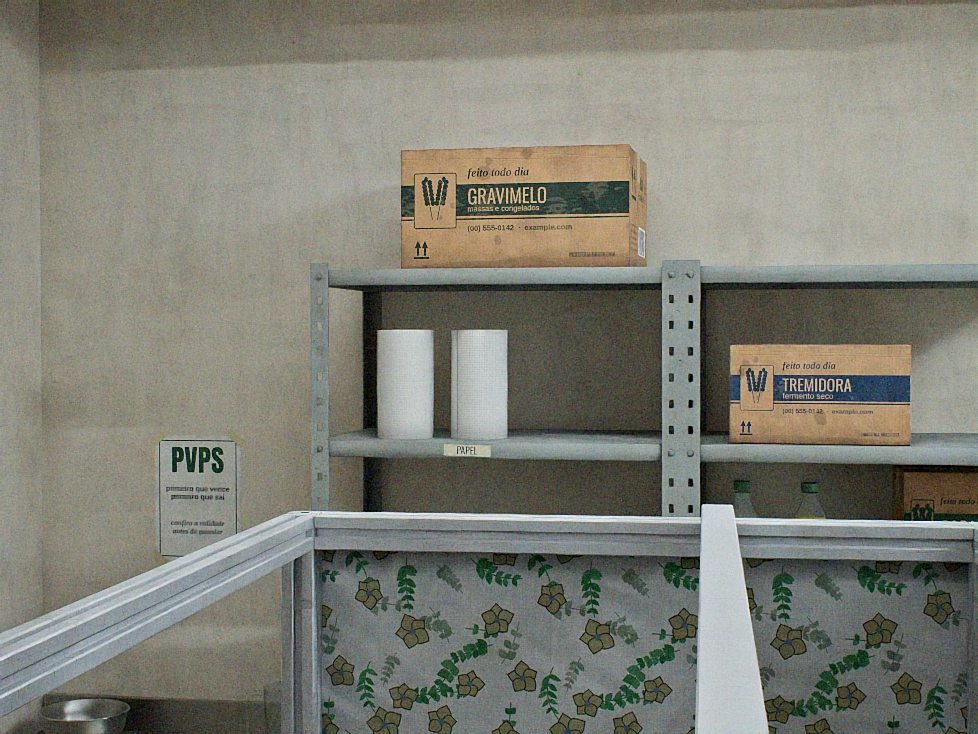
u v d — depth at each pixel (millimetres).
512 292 3362
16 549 3436
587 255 2917
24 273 3471
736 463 3285
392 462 3416
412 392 3004
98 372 3532
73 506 3549
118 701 3441
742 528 1682
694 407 2842
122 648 1180
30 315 3501
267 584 3472
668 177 3299
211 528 3489
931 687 1694
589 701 1750
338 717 1794
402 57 3394
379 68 3404
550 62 3338
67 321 3543
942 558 1651
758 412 2863
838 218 3239
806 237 3251
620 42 3311
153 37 3493
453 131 3378
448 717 1775
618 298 3322
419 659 1778
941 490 2985
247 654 3483
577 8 3325
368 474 3404
